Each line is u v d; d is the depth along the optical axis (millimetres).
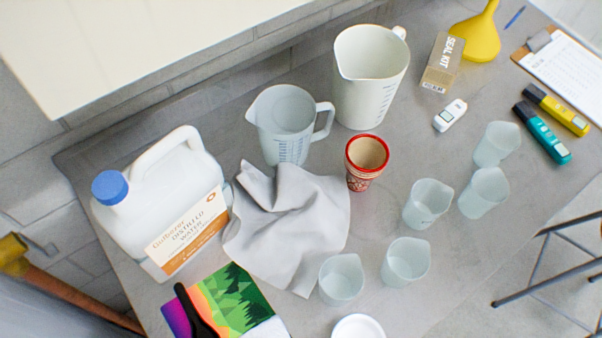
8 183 726
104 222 551
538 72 1013
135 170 535
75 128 735
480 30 987
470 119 930
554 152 876
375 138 753
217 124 890
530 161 881
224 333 679
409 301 722
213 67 843
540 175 865
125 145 818
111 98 737
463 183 846
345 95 810
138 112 806
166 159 592
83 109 715
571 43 1077
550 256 1717
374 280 738
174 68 779
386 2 1001
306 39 922
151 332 675
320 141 881
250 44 859
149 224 554
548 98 948
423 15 1101
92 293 1250
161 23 322
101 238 752
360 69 910
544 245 1517
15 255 466
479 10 1126
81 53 297
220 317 692
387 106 853
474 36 996
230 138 874
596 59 1053
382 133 899
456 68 912
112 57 317
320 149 871
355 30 814
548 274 1676
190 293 709
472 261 763
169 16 321
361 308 712
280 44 908
